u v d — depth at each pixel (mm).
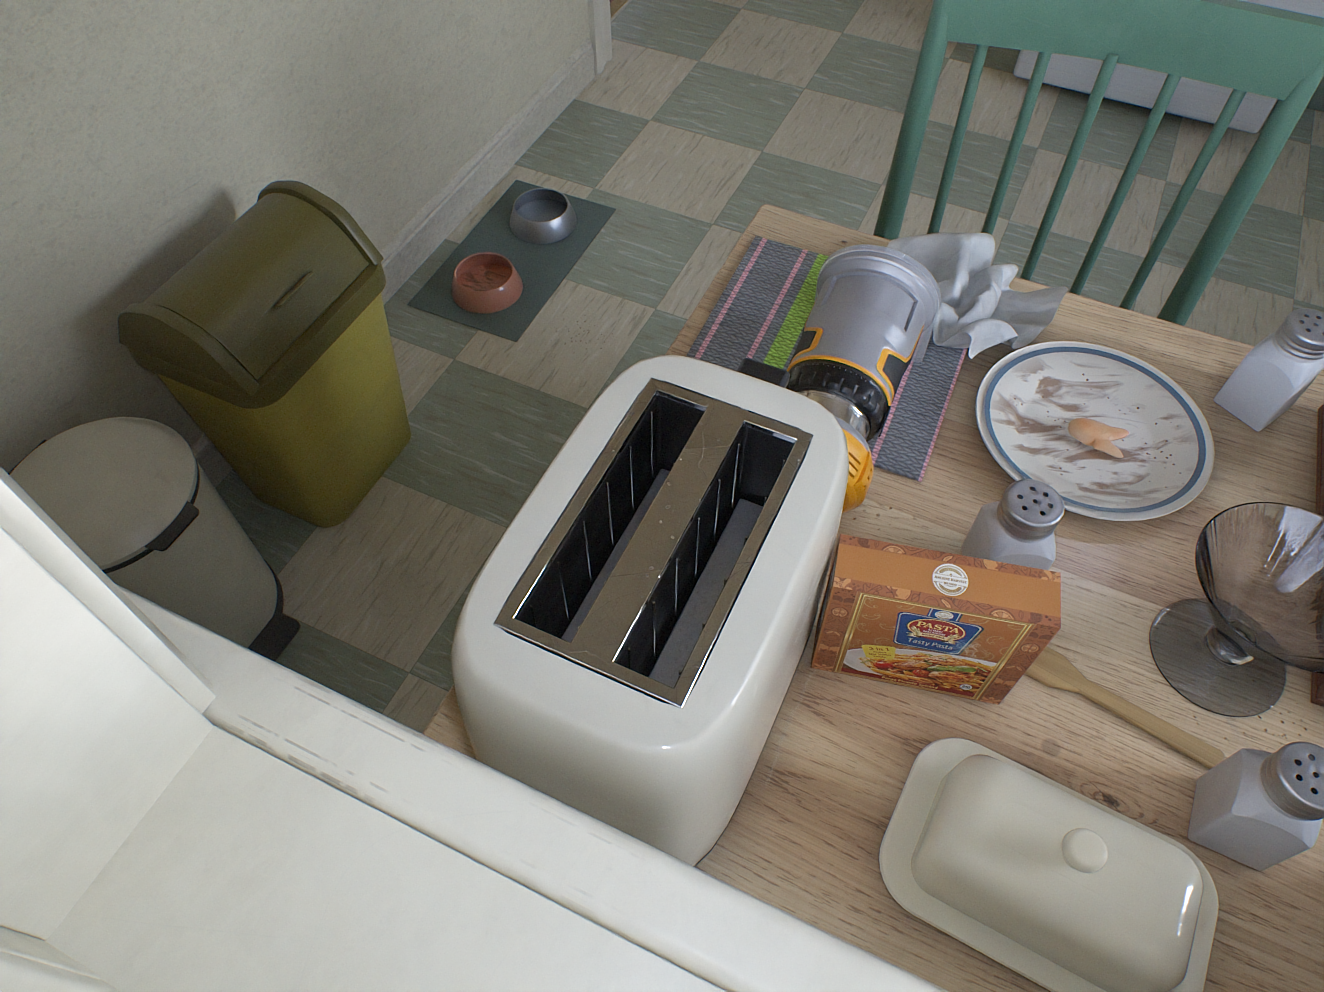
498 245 2022
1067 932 507
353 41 1592
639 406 541
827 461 519
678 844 505
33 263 1206
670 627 551
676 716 432
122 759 336
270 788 365
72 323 1289
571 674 444
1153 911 504
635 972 328
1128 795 601
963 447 767
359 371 1463
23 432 1279
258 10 1389
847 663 632
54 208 1205
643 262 1997
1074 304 865
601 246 2027
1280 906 563
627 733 428
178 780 366
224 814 359
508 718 447
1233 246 2033
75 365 1316
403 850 351
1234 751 618
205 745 375
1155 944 495
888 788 603
